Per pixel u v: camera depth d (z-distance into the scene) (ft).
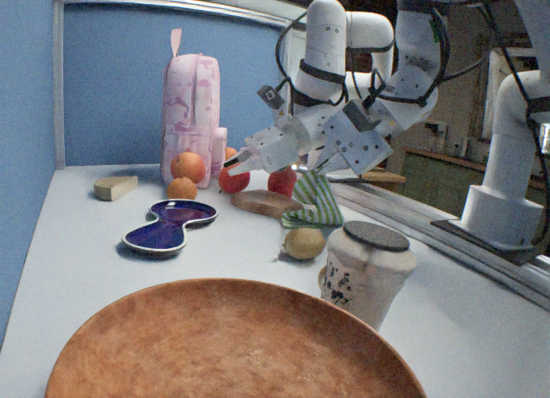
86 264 1.236
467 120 6.747
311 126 1.672
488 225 1.045
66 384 0.526
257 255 1.326
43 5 1.839
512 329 0.655
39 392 0.636
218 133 2.289
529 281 0.790
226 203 2.069
